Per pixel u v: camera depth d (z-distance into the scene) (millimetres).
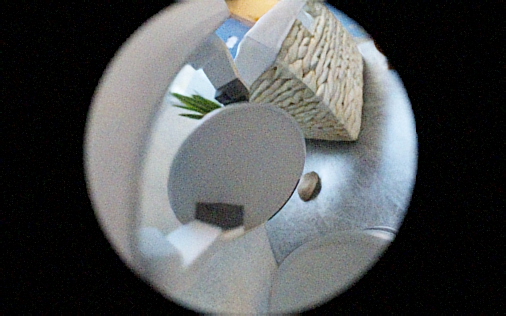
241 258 167
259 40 70
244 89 67
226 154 54
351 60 118
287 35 80
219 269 130
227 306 75
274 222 243
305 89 103
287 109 167
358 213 101
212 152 50
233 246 186
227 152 54
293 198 228
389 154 86
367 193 101
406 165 61
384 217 68
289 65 86
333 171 168
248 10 1344
